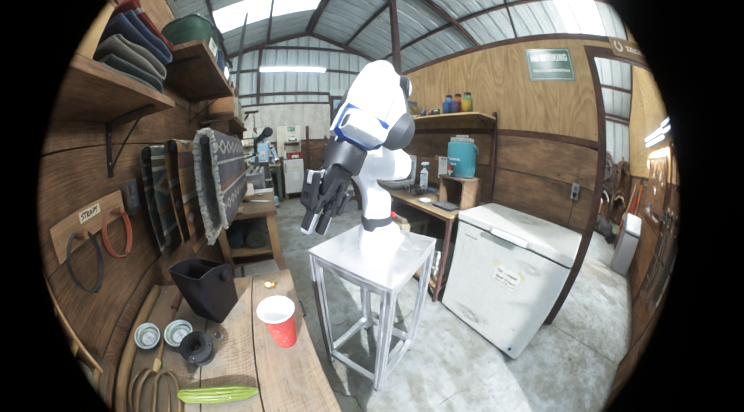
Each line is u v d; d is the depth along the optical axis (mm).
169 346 257
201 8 1447
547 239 768
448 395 727
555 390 392
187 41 364
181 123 799
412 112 2140
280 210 4093
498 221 1063
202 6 1401
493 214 1186
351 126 281
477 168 1655
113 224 266
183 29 323
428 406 684
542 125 986
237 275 1229
